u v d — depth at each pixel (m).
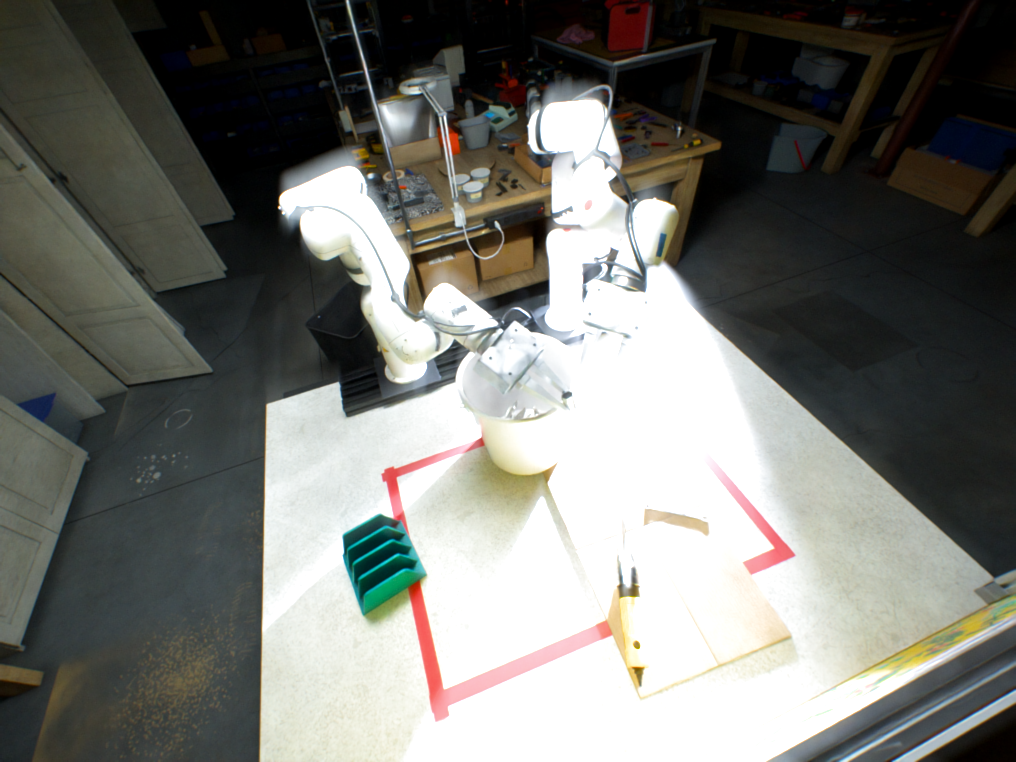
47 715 1.447
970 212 2.850
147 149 2.584
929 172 2.936
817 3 3.449
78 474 2.053
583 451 1.112
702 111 4.564
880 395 1.980
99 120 2.366
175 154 3.365
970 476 1.690
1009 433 1.795
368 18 3.396
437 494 1.075
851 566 0.877
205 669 1.494
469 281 2.375
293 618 0.912
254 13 6.008
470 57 3.531
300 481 1.138
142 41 4.660
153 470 2.089
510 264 2.488
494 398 1.158
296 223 0.765
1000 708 0.304
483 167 2.214
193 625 1.594
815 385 2.052
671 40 3.240
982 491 1.647
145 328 2.201
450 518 1.029
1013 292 2.340
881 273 2.548
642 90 5.213
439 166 2.277
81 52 2.229
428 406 1.269
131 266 2.943
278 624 0.907
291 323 2.769
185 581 1.708
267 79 4.079
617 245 0.790
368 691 0.813
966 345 2.127
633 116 2.568
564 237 1.162
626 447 1.108
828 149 3.692
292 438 1.238
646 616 0.849
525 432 0.921
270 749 0.769
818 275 2.591
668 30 3.394
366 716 0.788
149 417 2.330
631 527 0.969
